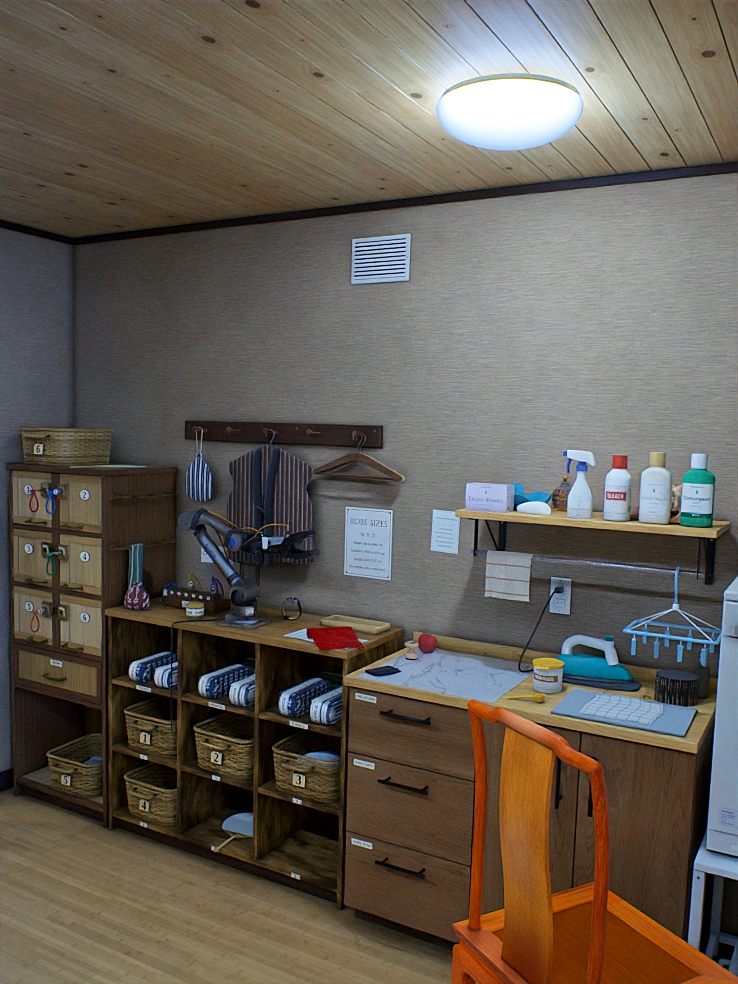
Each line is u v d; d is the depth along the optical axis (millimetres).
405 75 1975
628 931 2032
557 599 2867
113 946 2646
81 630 3424
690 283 2609
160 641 3585
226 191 3020
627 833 2315
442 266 3005
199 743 3175
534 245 2839
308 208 3232
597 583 2807
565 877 2409
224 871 3121
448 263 2993
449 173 2733
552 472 2858
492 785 2502
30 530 3532
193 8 1675
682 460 2653
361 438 3132
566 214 2781
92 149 2579
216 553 3167
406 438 3116
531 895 1805
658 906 2285
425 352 3058
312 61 1912
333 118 2269
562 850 2409
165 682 3234
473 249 2945
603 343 2749
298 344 3319
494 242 2906
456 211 2967
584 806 2370
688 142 2365
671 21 1668
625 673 2657
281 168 2730
